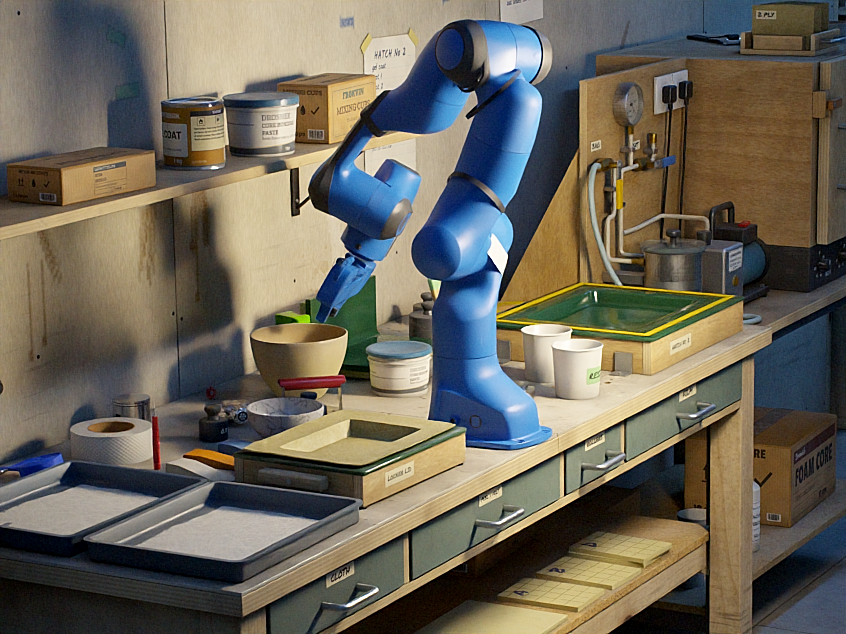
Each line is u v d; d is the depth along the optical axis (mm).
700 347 4931
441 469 4059
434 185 5400
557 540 5169
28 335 4216
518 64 4175
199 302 4652
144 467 4139
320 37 4940
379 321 5245
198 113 4332
